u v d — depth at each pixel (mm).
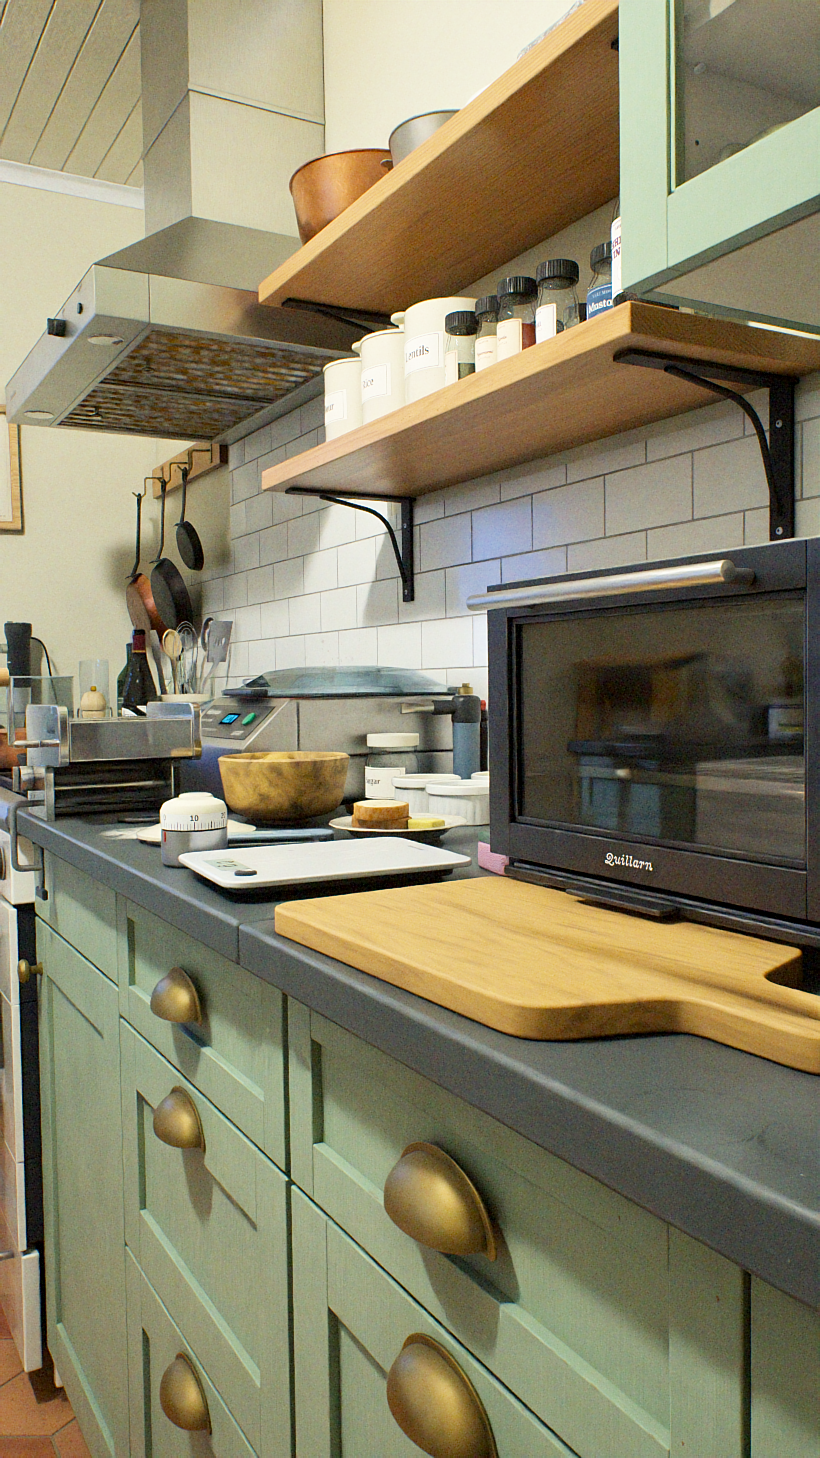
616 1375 493
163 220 2088
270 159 2015
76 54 2350
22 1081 1625
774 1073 463
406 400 1445
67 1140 1502
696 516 1249
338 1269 729
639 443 1328
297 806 1277
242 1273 913
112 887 1076
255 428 2373
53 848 1313
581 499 1428
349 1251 713
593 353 1033
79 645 2974
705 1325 431
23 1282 1627
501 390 1158
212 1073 940
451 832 1232
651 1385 472
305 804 1280
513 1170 546
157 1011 981
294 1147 787
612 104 1140
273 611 2339
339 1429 753
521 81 1102
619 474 1362
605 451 1397
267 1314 844
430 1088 615
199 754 1386
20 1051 1616
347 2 1974
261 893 858
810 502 1111
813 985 595
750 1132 403
